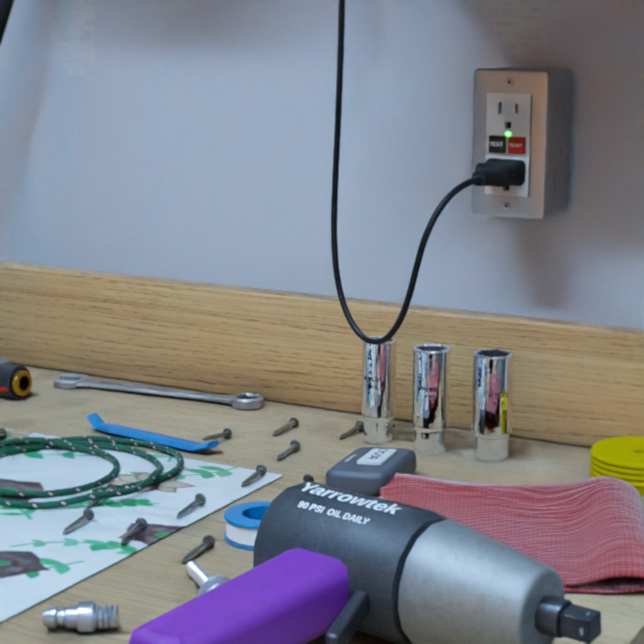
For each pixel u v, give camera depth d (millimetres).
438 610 765
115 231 1379
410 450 1088
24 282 1390
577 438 1162
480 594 756
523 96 1116
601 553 907
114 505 1025
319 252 1283
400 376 1224
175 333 1321
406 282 1250
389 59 1222
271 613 760
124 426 1193
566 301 1187
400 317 1089
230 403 1271
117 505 1025
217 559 932
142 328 1336
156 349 1333
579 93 1153
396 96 1225
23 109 1404
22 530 977
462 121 1202
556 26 1153
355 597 780
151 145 1344
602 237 1165
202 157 1321
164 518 1000
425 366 1126
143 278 1332
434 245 1232
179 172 1335
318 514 817
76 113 1376
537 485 1028
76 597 873
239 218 1315
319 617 781
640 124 1135
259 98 1284
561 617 748
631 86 1134
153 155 1345
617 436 1146
